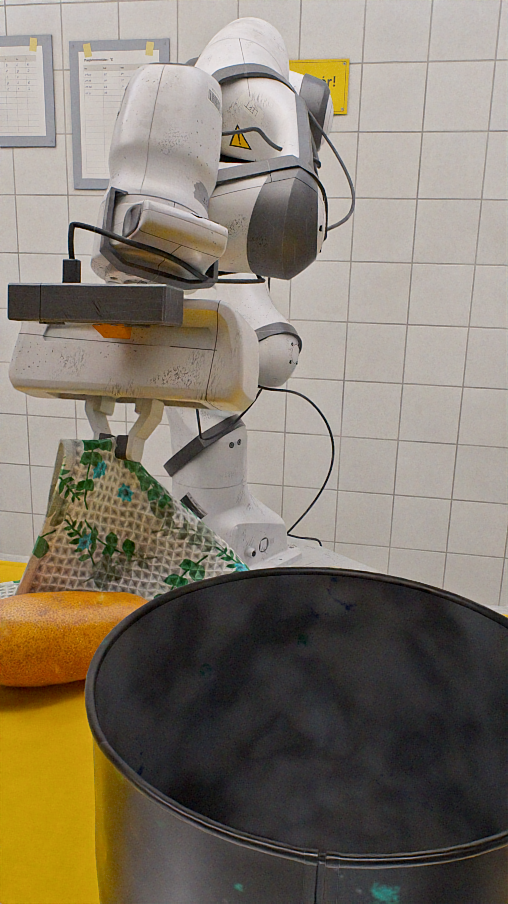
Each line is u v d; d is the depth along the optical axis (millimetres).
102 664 151
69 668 464
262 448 1939
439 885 104
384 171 1715
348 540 1957
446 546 1909
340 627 200
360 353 1829
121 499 546
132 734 174
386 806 208
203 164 553
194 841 109
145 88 547
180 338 529
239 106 746
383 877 102
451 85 1645
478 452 1834
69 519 513
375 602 196
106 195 546
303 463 1928
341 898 103
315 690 206
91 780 398
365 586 196
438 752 194
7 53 1808
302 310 1831
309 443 1912
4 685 484
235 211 612
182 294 488
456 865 104
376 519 1928
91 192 1859
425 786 199
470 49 1620
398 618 194
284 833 218
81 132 1821
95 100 1796
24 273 1946
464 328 1767
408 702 197
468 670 182
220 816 209
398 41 1643
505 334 1753
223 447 993
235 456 1008
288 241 612
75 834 360
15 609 467
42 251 1922
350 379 1850
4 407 2055
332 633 201
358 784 211
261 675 203
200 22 1712
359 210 1747
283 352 935
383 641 197
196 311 517
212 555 567
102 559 544
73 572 528
